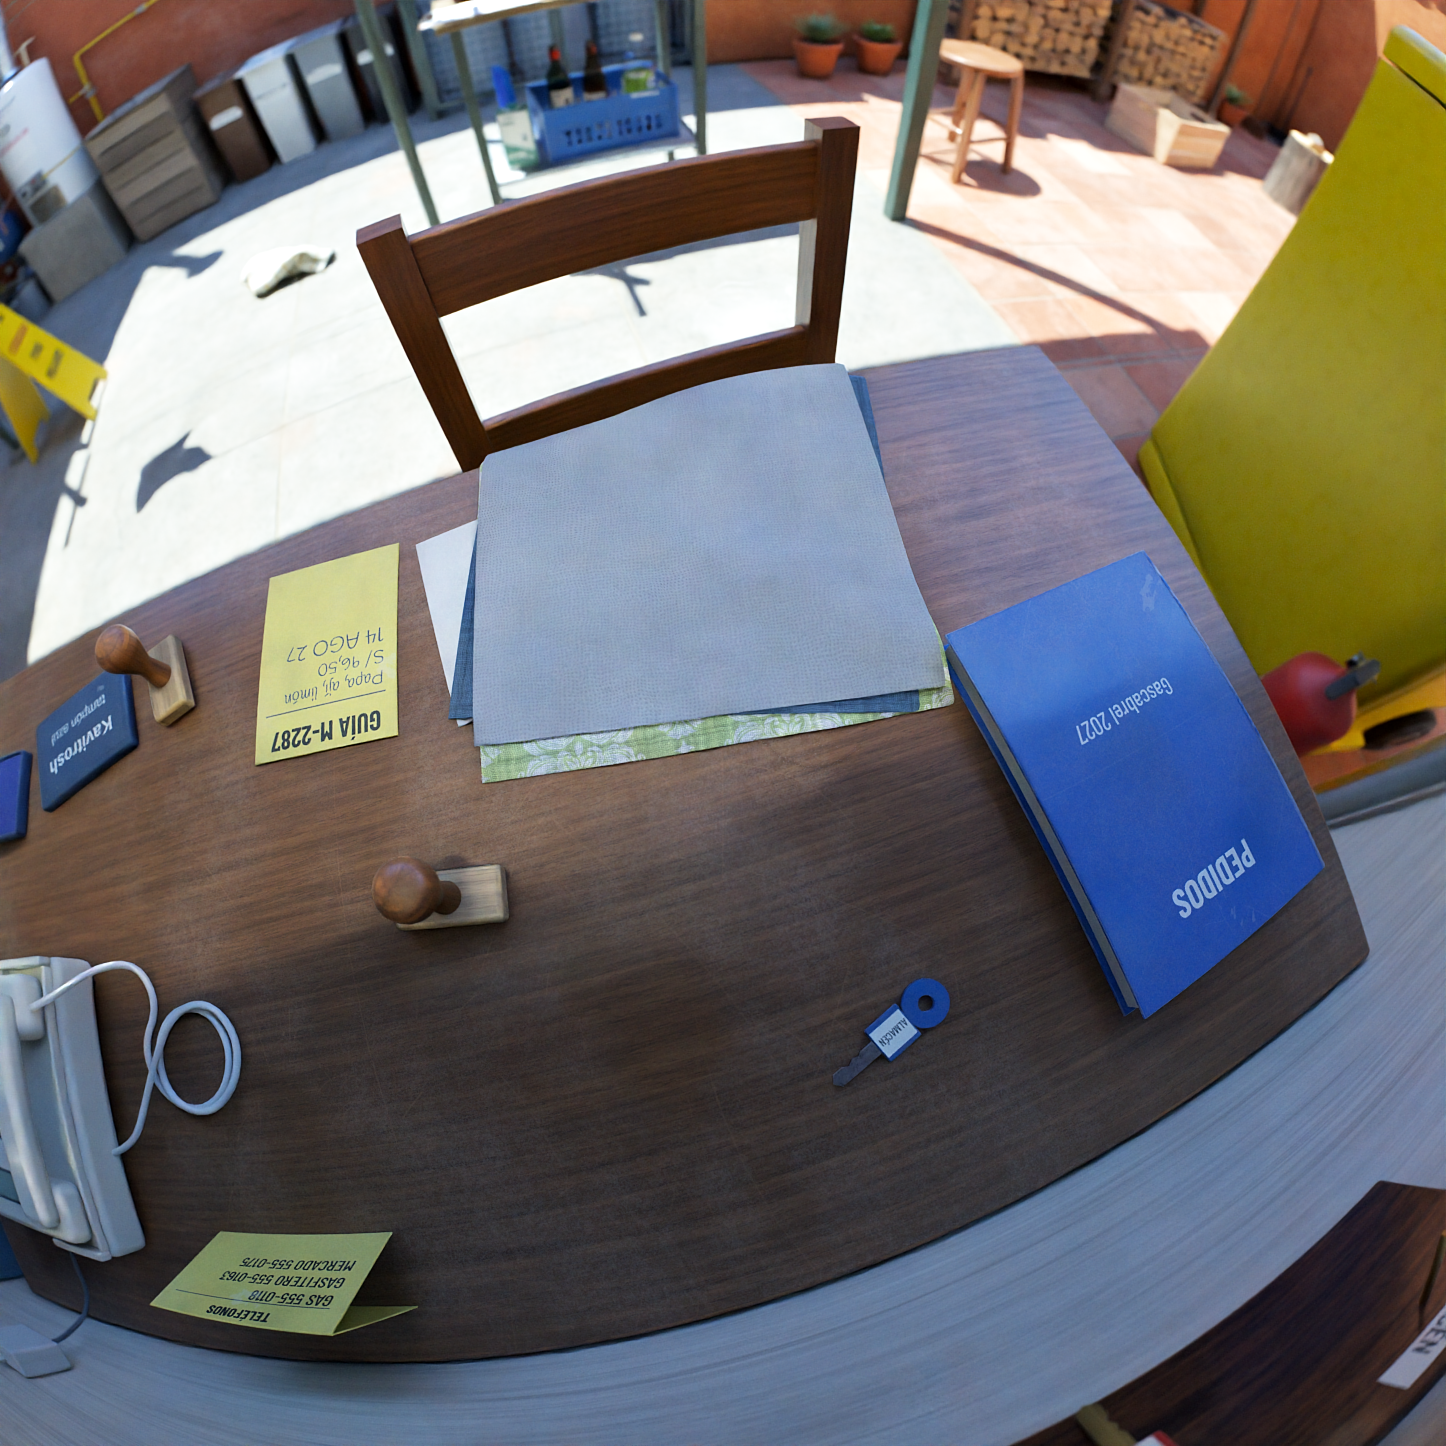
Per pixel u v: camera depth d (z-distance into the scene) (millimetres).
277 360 1561
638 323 1547
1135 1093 290
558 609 386
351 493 1364
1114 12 1923
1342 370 742
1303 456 876
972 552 406
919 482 426
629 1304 257
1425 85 258
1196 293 1708
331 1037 302
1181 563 407
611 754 358
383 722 364
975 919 327
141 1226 243
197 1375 180
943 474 429
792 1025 310
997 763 357
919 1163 283
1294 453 897
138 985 304
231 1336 224
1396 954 286
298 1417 166
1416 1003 222
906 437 440
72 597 1292
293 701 369
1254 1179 191
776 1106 295
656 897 333
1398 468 670
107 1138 251
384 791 351
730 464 426
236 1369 203
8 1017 222
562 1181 280
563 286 1615
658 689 369
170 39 1335
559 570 395
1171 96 2092
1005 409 453
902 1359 185
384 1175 277
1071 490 427
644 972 319
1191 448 1187
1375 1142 155
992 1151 284
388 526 416
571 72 2165
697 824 346
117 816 342
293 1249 244
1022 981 315
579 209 415
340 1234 261
